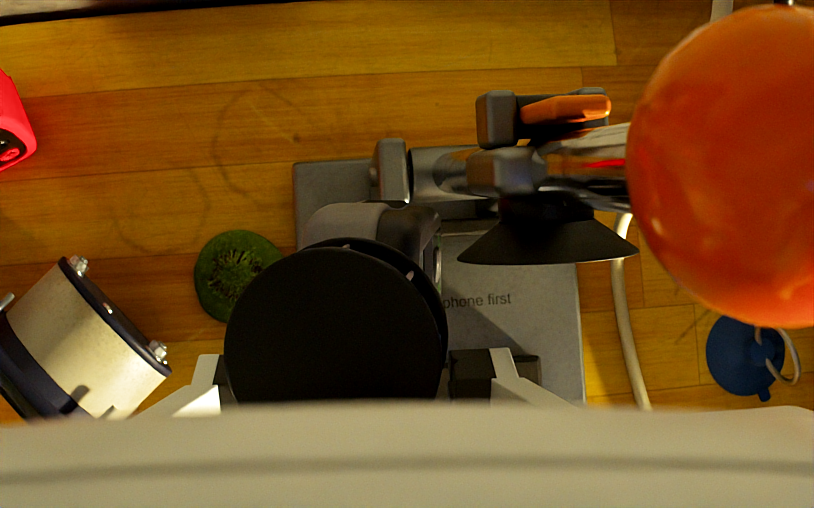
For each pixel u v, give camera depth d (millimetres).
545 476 51
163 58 451
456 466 51
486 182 224
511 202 230
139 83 448
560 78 470
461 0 469
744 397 465
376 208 260
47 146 441
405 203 332
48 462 52
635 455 53
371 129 458
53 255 436
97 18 449
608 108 201
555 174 195
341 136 456
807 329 472
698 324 466
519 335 438
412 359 202
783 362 468
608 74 473
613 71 474
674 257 110
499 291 439
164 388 436
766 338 448
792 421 179
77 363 365
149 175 445
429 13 467
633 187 114
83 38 447
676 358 463
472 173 242
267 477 50
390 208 281
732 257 103
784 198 97
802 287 102
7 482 51
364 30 462
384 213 263
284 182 451
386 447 53
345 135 456
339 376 204
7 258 433
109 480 50
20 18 453
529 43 471
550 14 473
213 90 452
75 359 365
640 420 58
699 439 56
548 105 201
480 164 230
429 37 465
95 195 441
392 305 201
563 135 203
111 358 371
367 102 459
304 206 433
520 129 231
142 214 443
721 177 100
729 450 55
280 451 52
